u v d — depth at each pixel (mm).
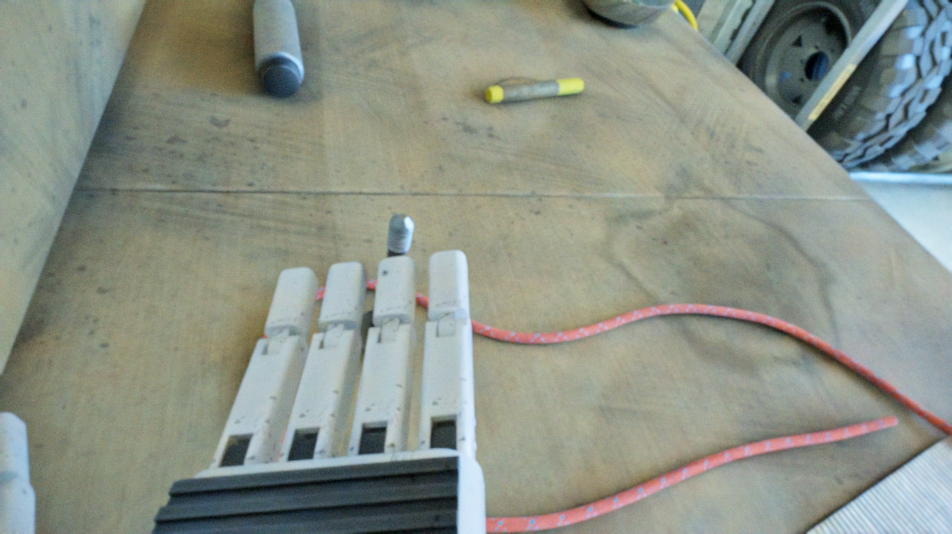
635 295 320
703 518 234
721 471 251
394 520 116
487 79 466
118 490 193
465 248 317
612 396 267
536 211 355
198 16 433
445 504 119
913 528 249
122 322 238
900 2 1544
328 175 335
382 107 400
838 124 1783
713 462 247
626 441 251
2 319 212
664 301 322
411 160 364
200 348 237
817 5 1872
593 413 258
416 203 335
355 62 437
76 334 229
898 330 351
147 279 256
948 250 2211
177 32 410
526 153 400
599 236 351
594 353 283
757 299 342
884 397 307
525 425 246
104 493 192
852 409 295
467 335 176
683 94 532
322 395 162
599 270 329
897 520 250
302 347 188
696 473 244
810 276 371
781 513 243
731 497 243
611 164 415
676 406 271
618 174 407
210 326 246
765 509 243
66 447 199
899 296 377
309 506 121
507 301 295
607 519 224
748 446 258
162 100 350
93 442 202
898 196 2445
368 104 399
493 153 390
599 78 516
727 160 459
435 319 189
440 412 152
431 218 328
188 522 124
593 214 366
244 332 247
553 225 349
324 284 276
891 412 300
